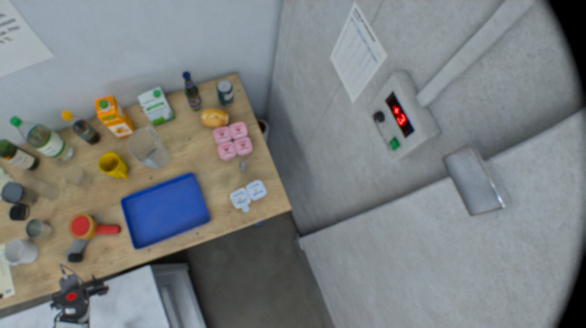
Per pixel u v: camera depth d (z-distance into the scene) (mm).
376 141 749
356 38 677
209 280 1945
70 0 753
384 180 772
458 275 484
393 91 563
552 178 277
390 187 754
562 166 260
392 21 543
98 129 1267
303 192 1587
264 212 1163
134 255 1122
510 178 334
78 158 1232
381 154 746
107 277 1953
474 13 374
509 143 391
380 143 734
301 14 907
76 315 716
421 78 525
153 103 1112
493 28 340
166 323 1113
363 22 630
